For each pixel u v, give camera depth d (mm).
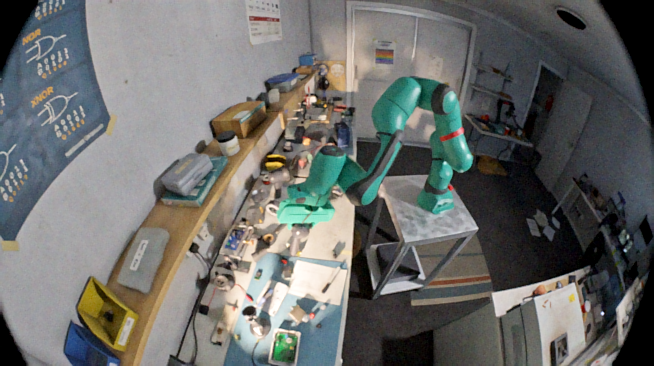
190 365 452
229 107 865
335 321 629
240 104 840
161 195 530
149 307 278
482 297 1285
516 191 2217
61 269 161
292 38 1558
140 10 251
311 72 1719
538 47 1250
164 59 426
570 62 944
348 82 2589
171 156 560
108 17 166
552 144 1966
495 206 2050
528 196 2115
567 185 1681
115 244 346
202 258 751
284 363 512
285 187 1162
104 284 285
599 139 803
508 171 2583
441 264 1138
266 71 1187
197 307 645
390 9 1767
